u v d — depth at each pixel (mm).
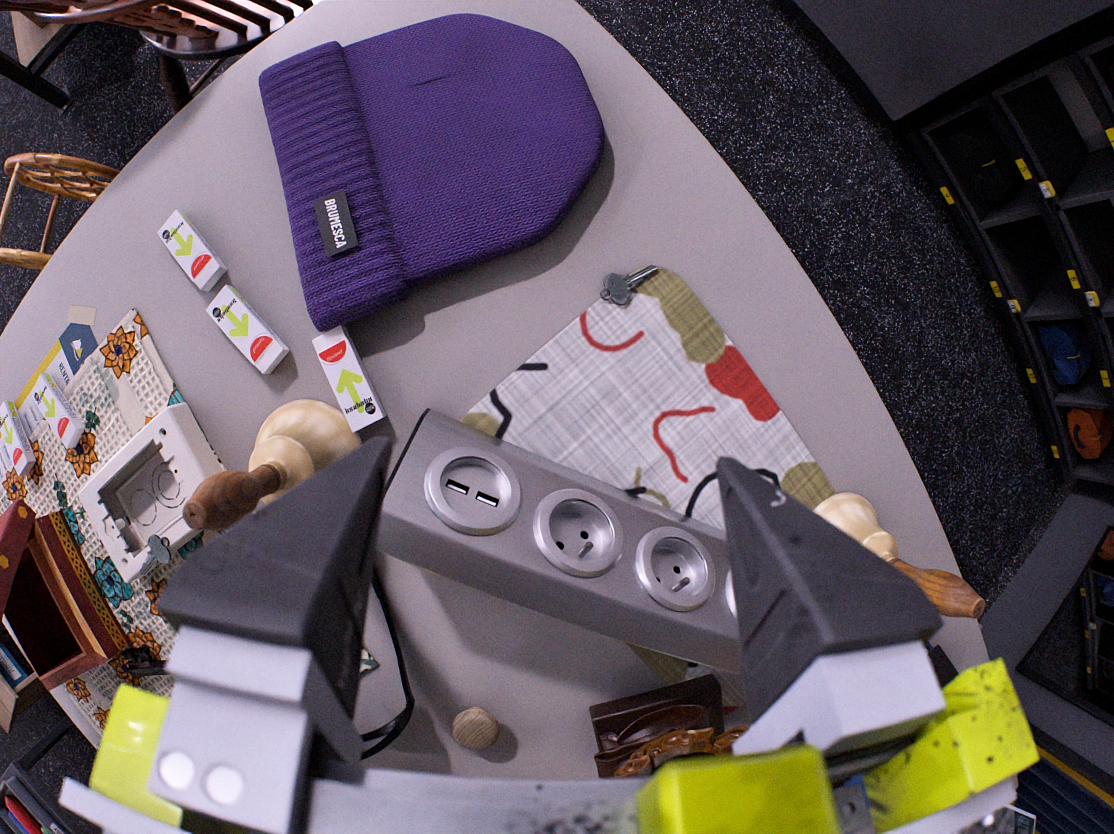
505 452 336
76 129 905
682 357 366
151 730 62
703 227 363
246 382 338
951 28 680
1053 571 1112
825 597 80
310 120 303
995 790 57
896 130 1144
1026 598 1137
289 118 301
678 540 341
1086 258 800
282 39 316
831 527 100
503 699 375
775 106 1104
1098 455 1067
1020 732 58
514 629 371
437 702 370
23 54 654
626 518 339
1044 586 1106
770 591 93
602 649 379
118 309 320
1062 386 1108
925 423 1211
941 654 396
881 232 1157
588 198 353
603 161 352
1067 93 738
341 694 80
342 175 312
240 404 338
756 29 1083
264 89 298
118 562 307
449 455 315
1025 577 1196
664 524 347
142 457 327
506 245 334
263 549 79
